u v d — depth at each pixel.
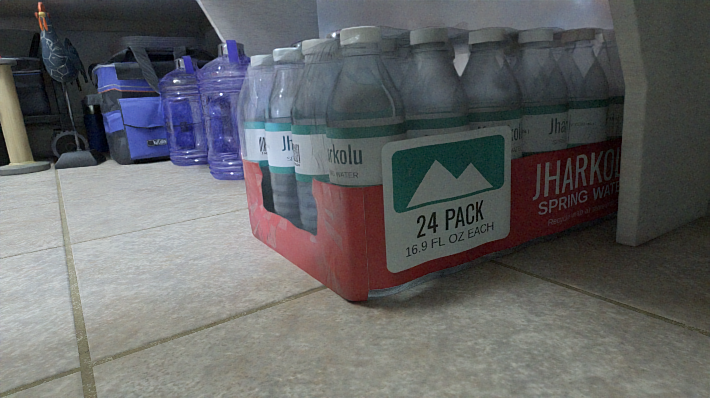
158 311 0.367
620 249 0.430
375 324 0.323
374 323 0.325
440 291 0.368
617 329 0.297
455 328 0.311
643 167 0.415
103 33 1.713
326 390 0.256
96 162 1.317
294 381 0.266
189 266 0.463
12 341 0.337
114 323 0.352
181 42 1.560
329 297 0.371
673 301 0.328
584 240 0.460
